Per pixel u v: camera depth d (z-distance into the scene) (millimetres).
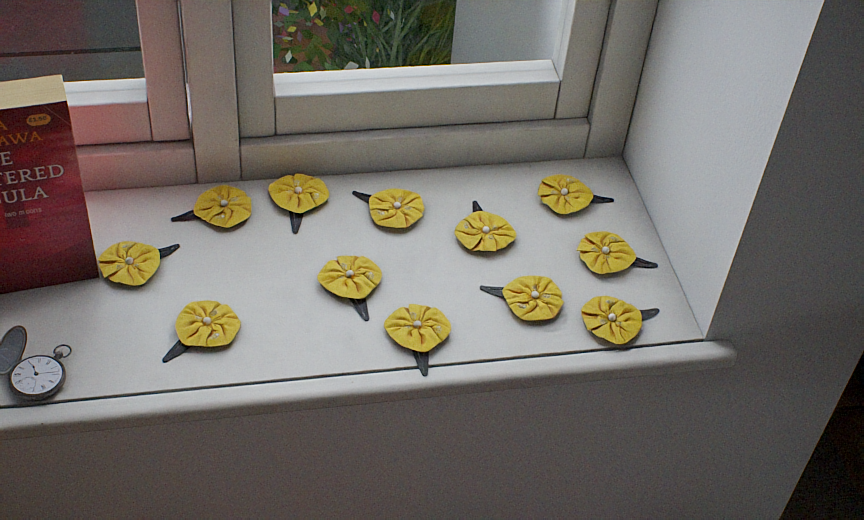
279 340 1229
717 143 1201
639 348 1256
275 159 1382
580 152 1460
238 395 1176
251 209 1349
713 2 1183
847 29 1002
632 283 1321
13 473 1228
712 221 1229
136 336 1219
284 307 1261
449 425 1303
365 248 1331
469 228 1347
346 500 1372
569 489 1441
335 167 1407
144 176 1366
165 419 1165
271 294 1273
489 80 1384
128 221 1335
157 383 1179
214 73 1281
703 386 1336
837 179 1132
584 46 1361
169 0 1224
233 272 1291
